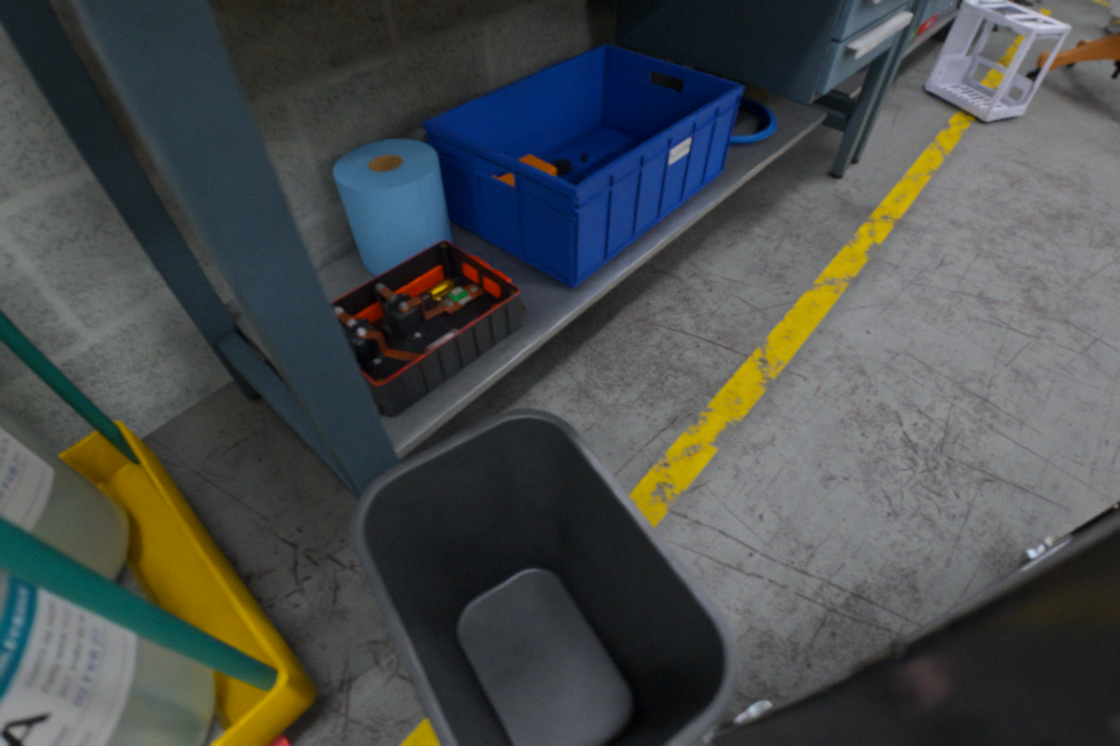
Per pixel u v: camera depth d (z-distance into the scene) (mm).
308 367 458
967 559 888
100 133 674
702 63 1230
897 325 1258
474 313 992
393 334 939
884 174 1716
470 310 997
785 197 1613
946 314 1284
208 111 299
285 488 979
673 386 1137
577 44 1411
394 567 597
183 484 982
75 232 786
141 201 757
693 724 421
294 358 442
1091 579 161
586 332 1239
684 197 1227
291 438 1051
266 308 398
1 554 272
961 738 233
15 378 815
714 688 452
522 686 766
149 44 260
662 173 1084
